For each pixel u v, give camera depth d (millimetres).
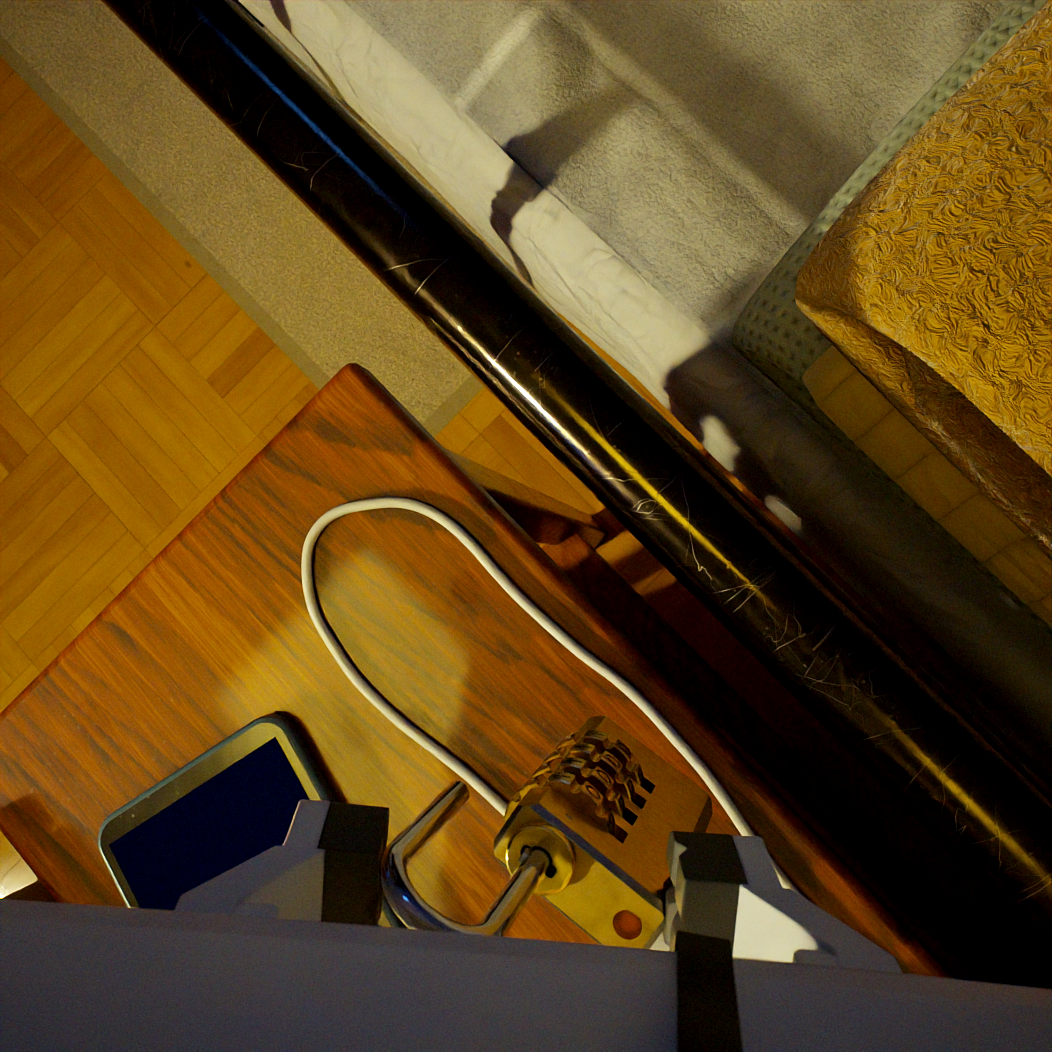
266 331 1199
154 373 1215
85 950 145
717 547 357
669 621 1097
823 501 574
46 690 408
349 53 646
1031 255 370
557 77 584
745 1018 142
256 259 1206
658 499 362
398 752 385
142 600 406
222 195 1221
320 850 187
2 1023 133
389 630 390
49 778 404
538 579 384
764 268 559
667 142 573
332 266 1191
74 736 404
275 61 405
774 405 569
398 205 388
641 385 1129
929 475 461
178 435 1202
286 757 382
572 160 583
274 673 395
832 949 170
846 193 538
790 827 362
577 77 584
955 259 378
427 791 382
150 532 1194
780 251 558
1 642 1206
